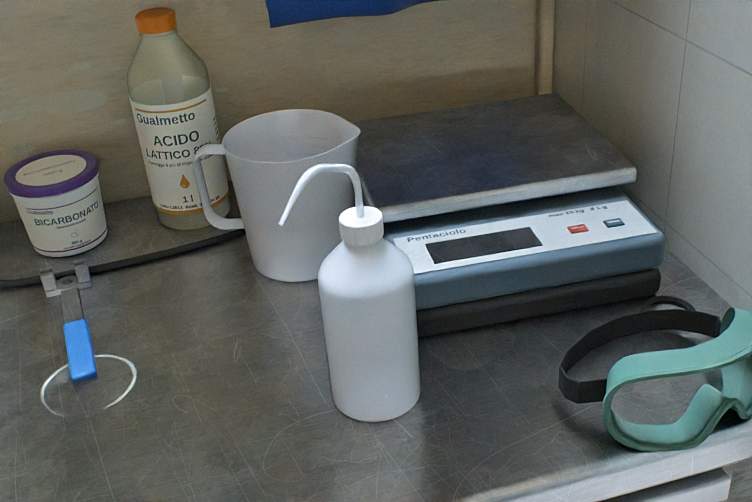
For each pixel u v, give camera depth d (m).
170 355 0.809
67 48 0.986
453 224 0.837
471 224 0.835
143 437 0.718
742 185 0.806
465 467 0.667
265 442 0.704
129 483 0.676
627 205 0.845
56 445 0.717
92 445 0.714
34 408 0.758
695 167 0.874
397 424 0.711
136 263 0.946
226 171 1.110
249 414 0.733
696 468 0.687
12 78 0.985
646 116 0.945
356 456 0.684
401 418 0.717
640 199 0.993
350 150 0.856
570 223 0.824
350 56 1.081
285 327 0.834
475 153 0.901
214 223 0.918
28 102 1.003
